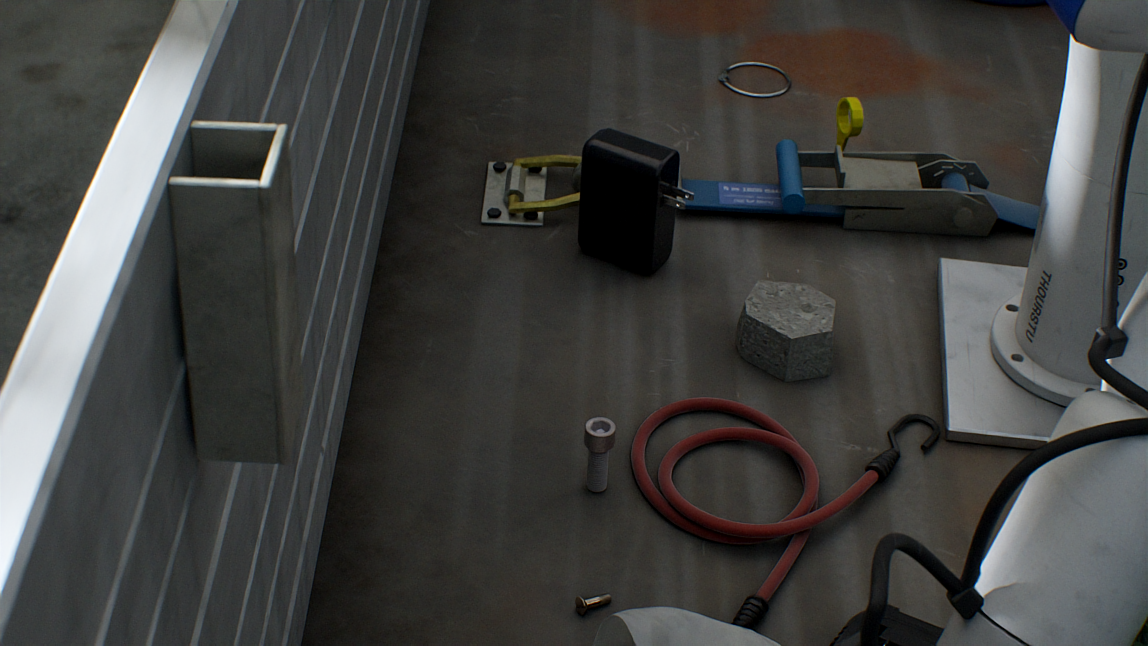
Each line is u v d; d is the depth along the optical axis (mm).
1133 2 674
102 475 527
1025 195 1360
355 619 986
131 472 572
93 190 583
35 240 3016
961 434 1120
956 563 1037
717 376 1170
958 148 1411
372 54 1180
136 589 583
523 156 1375
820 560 1037
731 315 1223
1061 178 1089
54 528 476
